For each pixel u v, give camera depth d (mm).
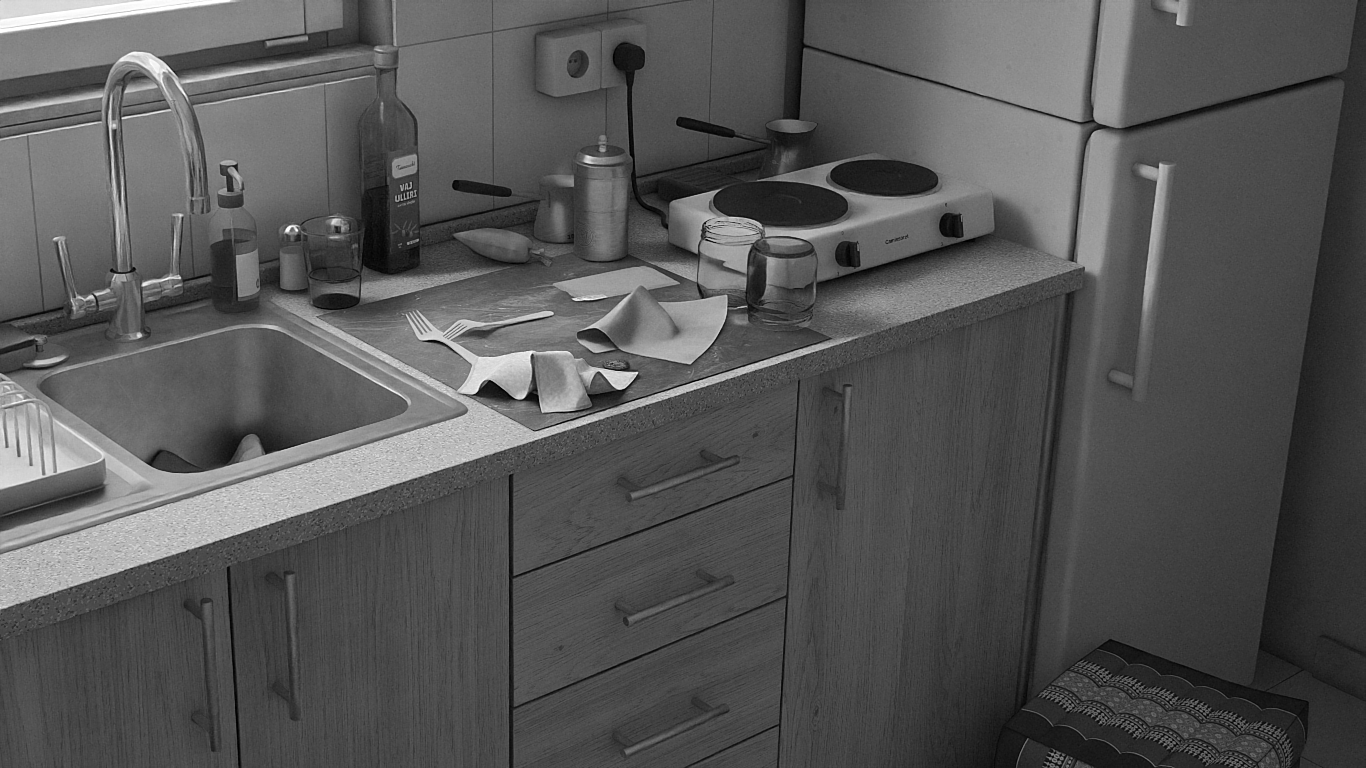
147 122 2531
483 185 2767
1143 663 3036
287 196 2696
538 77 2902
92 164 2500
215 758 2163
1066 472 3005
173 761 2128
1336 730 3484
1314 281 3257
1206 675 3021
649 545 2502
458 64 2812
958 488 2881
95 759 2064
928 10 2995
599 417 2333
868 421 2706
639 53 2928
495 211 2923
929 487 2837
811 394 2614
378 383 2404
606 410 2351
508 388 2367
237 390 2570
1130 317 2946
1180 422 3120
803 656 2767
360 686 2265
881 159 3044
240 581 2114
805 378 2597
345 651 2236
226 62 2656
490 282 2718
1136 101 2797
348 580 2208
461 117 2843
